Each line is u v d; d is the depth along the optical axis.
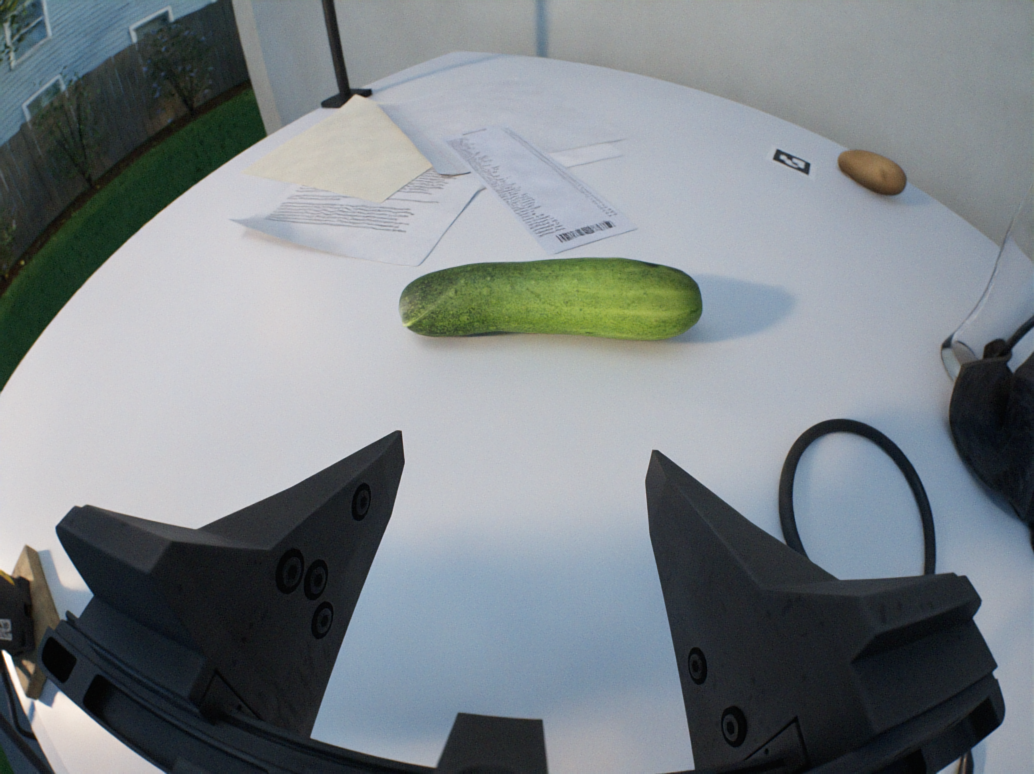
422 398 0.243
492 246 0.316
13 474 0.199
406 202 0.355
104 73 2.879
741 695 0.058
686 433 0.228
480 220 0.336
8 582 0.114
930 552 0.170
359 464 0.093
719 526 0.078
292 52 1.003
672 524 0.094
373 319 0.278
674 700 0.154
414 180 0.377
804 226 0.343
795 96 0.527
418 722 0.150
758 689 0.054
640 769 0.136
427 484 0.214
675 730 0.145
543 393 0.243
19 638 0.102
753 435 0.226
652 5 0.535
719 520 0.080
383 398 0.243
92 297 0.329
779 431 0.226
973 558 0.167
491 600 0.182
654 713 0.151
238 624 0.051
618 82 0.560
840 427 0.219
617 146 0.416
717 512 0.083
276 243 0.337
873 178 0.380
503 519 0.204
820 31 0.412
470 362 0.256
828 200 0.378
